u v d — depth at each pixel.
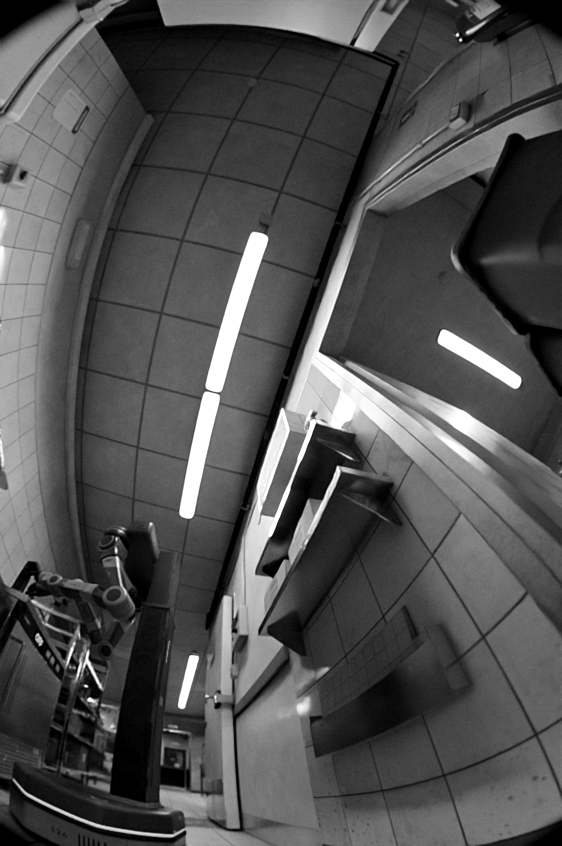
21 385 1.394
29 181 0.723
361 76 1.281
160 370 2.267
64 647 1.462
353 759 0.397
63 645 1.465
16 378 1.322
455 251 0.433
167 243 1.879
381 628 0.553
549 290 0.315
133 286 1.973
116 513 2.756
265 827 0.439
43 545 1.944
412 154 0.872
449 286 2.213
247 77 1.260
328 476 1.015
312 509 0.825
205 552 3.062
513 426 2.892
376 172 1.331
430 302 2.263
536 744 0.119
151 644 0.791
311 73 1.270
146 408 2.375
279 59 1.164
